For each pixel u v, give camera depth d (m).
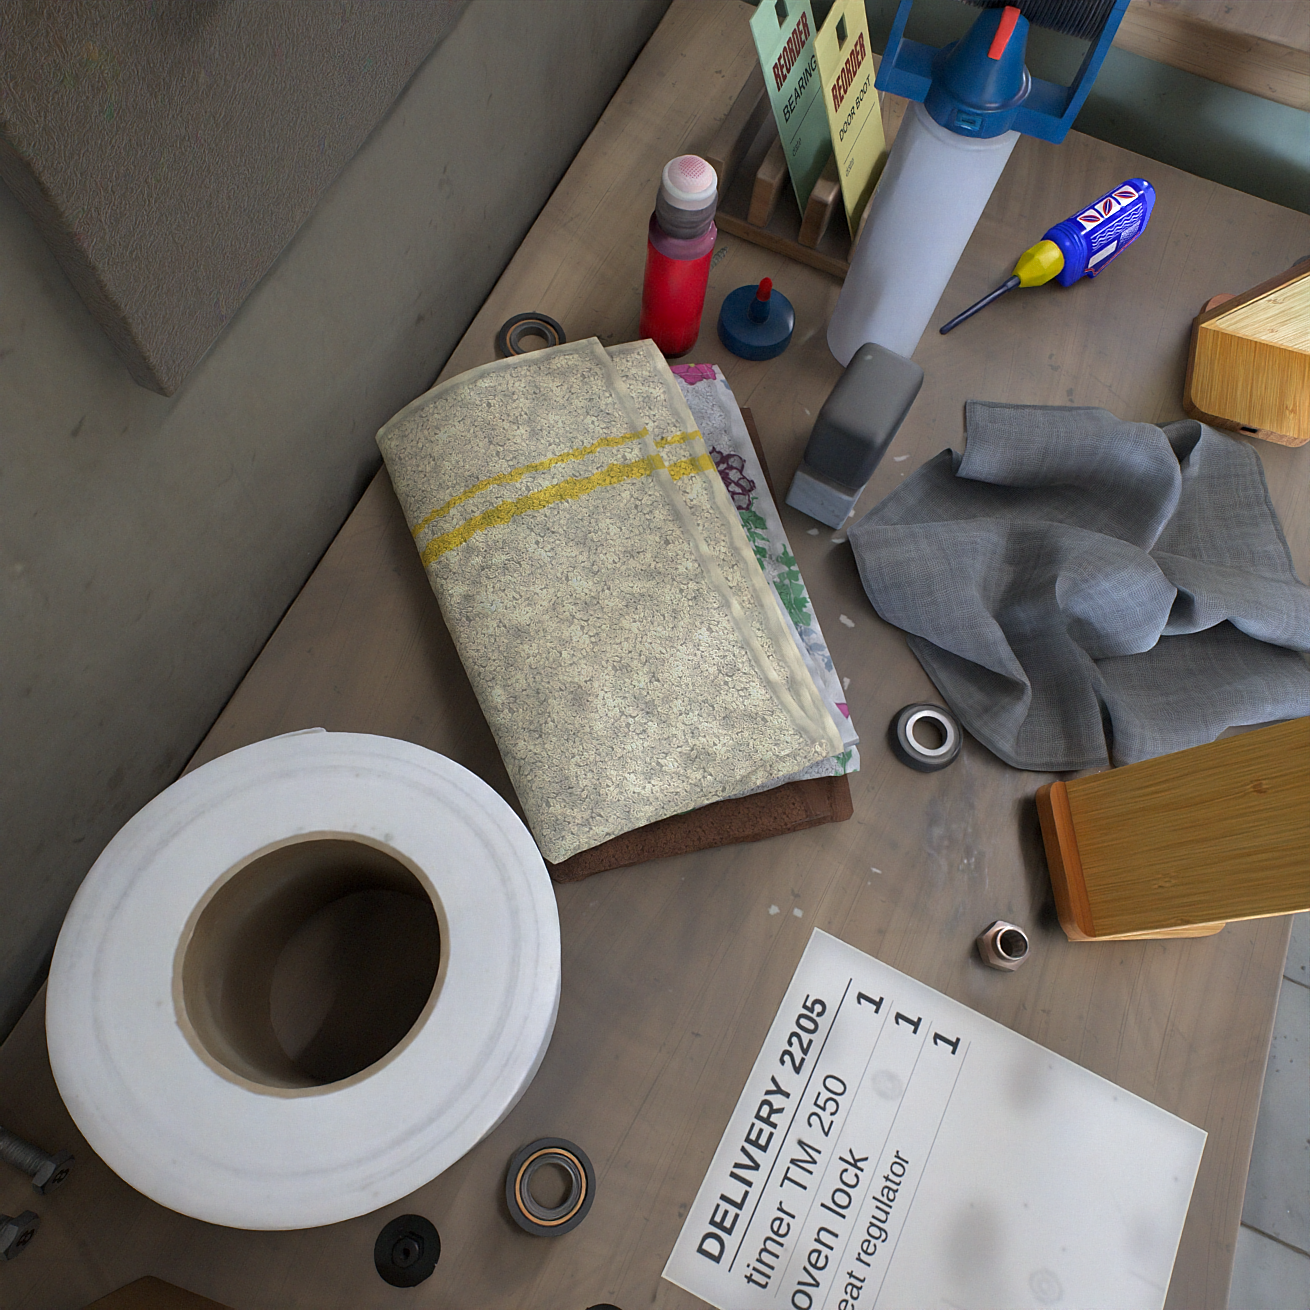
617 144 0.604
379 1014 0.426
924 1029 0.445
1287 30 0.597
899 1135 0.429
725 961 0.447
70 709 0.381
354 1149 0.313
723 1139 0.422
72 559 0.347
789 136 0.545
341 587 0.491
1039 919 0.467
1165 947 0.469
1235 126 0.649
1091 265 0.587
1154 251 0.615
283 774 0.351
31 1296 0.384
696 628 0.451
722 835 0.448
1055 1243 0.421
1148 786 0.444
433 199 0.483
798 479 0.503
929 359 0.572
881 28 0.678
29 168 0.252
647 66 0.627
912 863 0.471
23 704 0.355
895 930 0.459
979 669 0.506
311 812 0.347
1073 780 0.474
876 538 0.503
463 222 0.523
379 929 0.438
